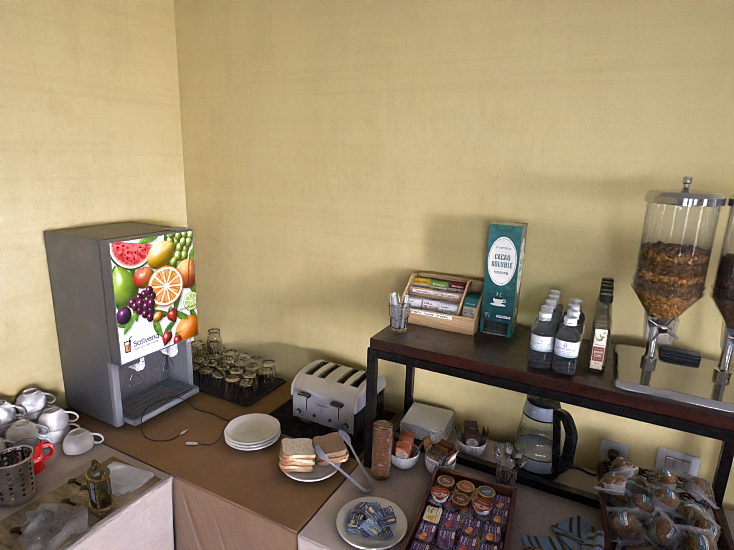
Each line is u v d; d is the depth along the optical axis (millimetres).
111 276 1588
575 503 1444
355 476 1538
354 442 1717
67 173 1795
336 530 1312
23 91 1627
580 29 1404
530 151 1536
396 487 1491
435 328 1583
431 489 1393
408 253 1810
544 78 1475
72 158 1804
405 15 1636
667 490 1274
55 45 1697
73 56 1756
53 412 1661
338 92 1813
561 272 1565
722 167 1313
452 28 1572
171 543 1549
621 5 1347
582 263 1530
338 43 1773
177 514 1547
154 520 1467
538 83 1485
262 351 2270
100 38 1835
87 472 1344
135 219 2079
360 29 1722
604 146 1436
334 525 1330
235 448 1636
